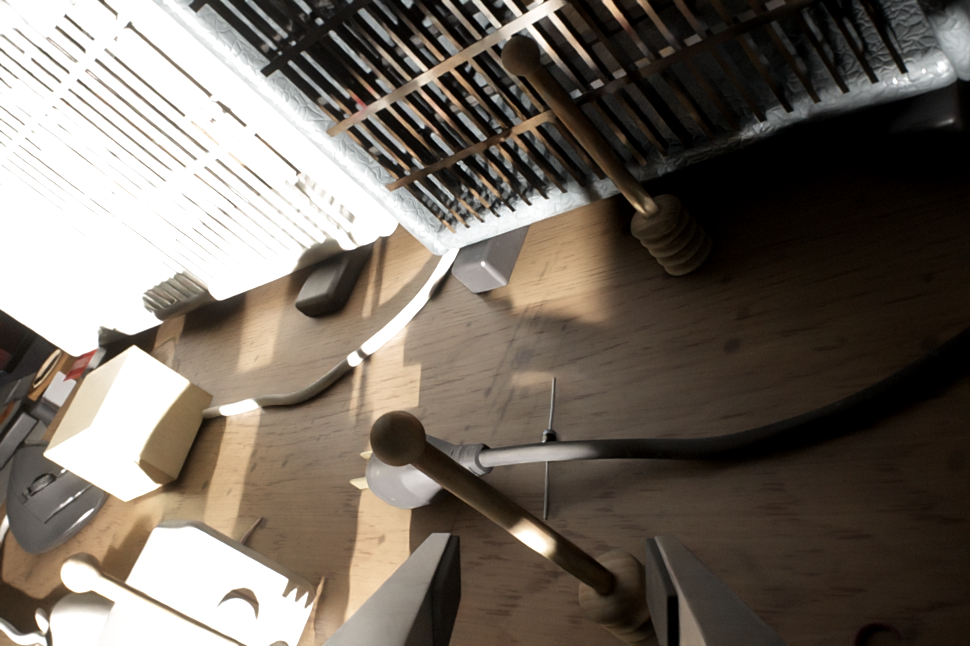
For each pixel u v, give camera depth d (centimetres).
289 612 34.0
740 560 23.0
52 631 39.5
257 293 63.8
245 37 33.2
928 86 24.8
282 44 33.0
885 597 19.6
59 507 59.1
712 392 27.2
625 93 29.7
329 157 37.5
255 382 53.7
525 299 37.9
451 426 36.0
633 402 29.3
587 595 22.5
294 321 55.4
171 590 30.9
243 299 65.2
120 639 30.2
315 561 37.1
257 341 57.8
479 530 30.9
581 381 31.9
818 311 26.2
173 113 46.1
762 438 24.1
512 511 19.9
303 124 36.3
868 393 22.5
